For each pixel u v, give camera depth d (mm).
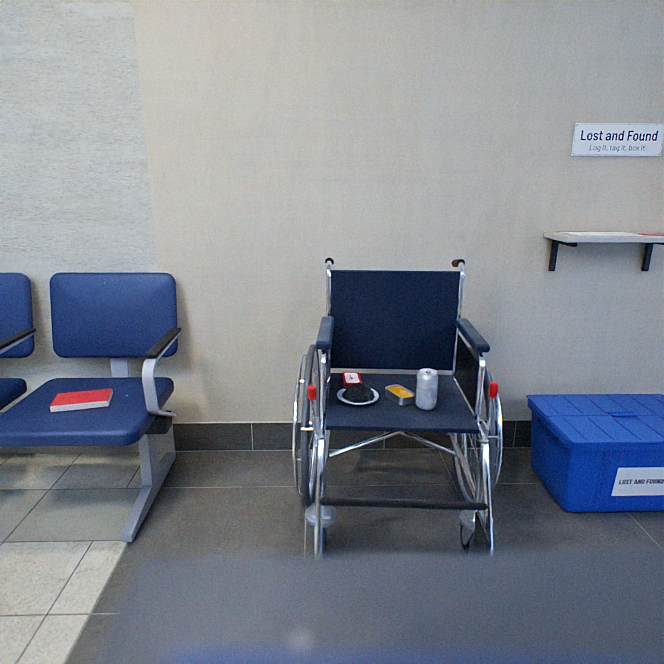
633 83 1879
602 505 1836
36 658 1276
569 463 1781
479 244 2038
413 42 1818
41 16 1760
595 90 1882
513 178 1967
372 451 2273
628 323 2156
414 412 1548
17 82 1818
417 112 1887
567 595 344
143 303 1961
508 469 2135
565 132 1923
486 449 1420
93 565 1587
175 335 1840
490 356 2182
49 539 1702
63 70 1811
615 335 2170
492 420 1570
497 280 2084
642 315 2147
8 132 1866
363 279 1773
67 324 1963
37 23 1766
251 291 2068
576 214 2015
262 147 1907
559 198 1994
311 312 2101
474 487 1549
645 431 1790
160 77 1827
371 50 1821
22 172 1908
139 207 1958
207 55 1811
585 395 2087
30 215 1955
